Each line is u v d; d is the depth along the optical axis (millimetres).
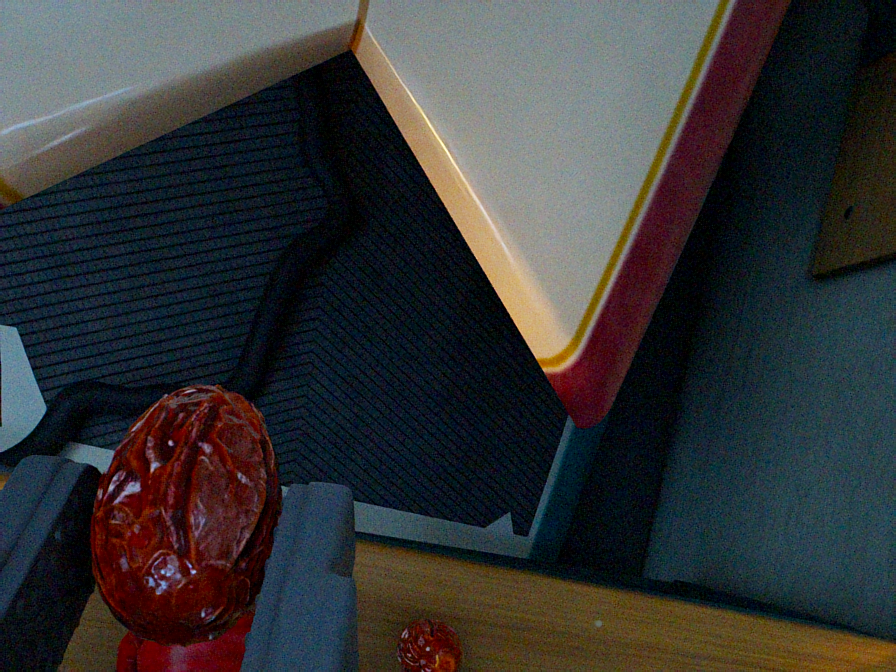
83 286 700
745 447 942
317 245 750
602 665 483
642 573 1113
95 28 280
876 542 743
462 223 354
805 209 902
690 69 371
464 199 344
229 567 147
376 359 805
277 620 135
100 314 708
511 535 895
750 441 935
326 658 133
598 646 480
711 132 387
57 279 692
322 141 740
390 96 331
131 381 726
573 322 370
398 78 322
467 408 849
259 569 153
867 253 787
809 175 904
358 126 765
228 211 734
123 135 298
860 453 776
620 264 375
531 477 893
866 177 803
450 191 346
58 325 698
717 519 972
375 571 420
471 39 326
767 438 907
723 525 959
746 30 384
